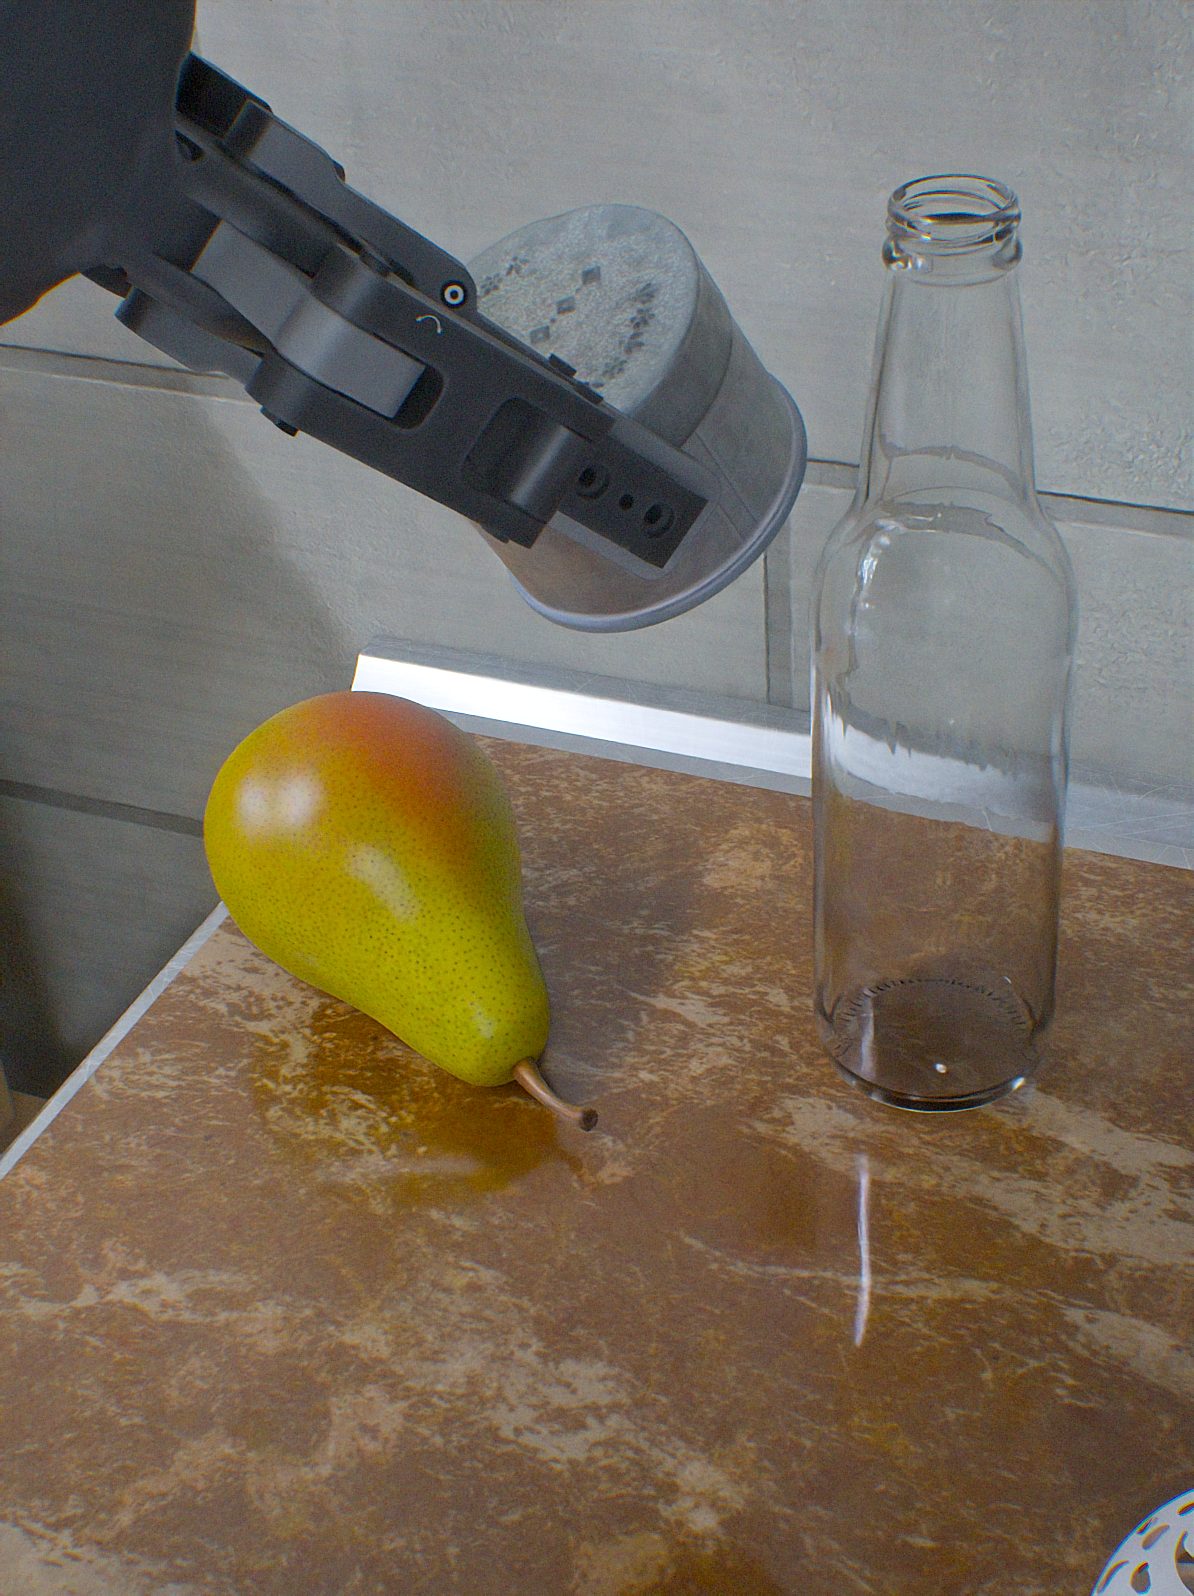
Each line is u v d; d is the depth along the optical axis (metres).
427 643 0.927
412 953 0.579
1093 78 0.715
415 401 0.366
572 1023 0.613
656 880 0.658
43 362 0.925
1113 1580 0.430
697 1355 0.523
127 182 0.354
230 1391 0.521
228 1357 0.529
